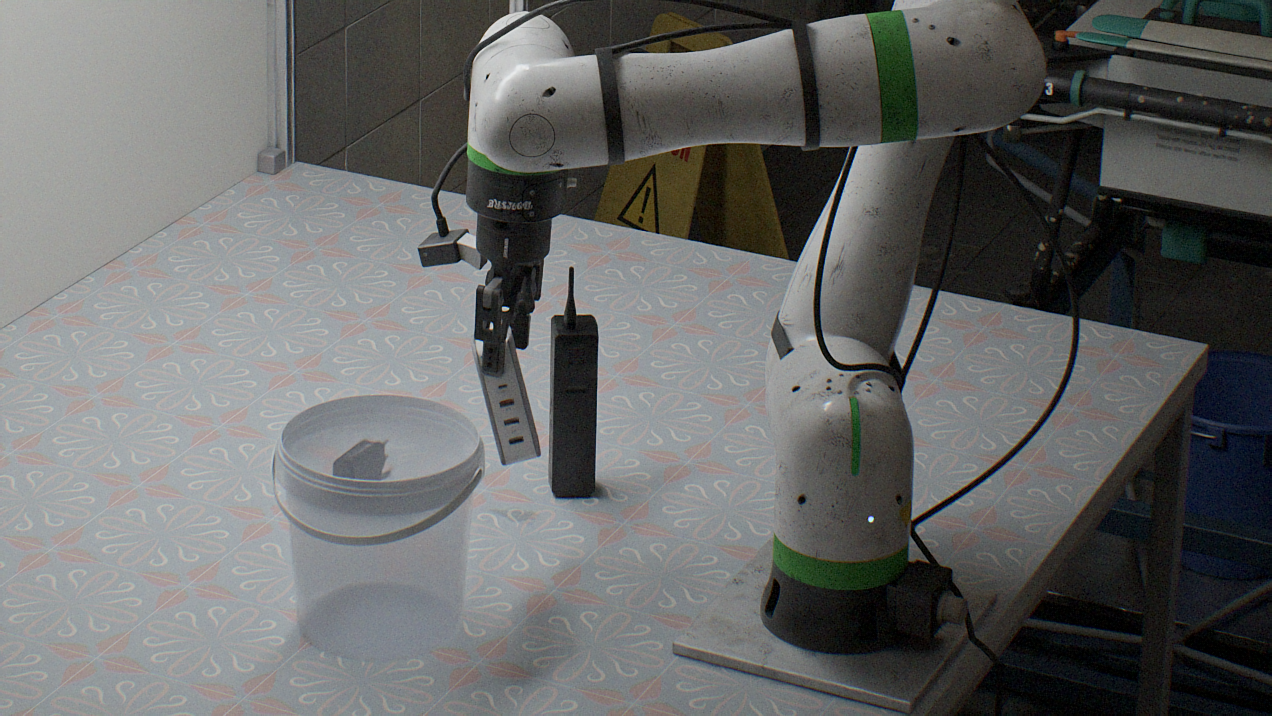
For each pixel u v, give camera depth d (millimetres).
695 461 3763
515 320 3467
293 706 3245
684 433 3830
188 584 3472
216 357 4004
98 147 4207
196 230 4377
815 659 3321
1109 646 4897
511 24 3260
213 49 4425
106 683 3280
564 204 3378
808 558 3322
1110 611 4978
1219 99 4481
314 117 5352
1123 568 5087
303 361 3998
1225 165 4576
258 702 3251
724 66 3191
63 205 4154
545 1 6078
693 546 3571
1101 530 4688
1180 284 6559
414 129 5680
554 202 3356
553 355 3624
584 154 3190
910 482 3329
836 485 3286
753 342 4072
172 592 3456
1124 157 4638
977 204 6939
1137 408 3914
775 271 4281
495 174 3333
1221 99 4481
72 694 3259
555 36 3313
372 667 3318
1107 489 3754
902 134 3198
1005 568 3536
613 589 3478
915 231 3438
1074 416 3891
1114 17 4561
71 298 4162
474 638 3376
